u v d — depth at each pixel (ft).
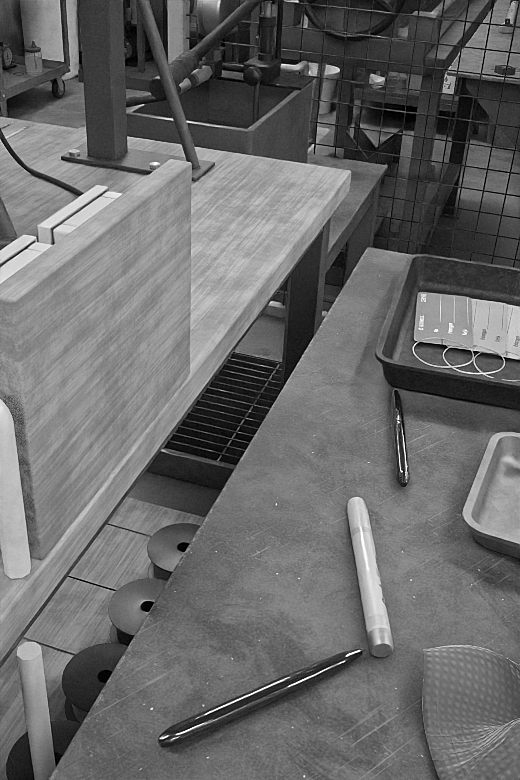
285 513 2.279
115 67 3.663
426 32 7.150
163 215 2.032
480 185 12.210
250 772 1.659
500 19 8.239
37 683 1.946
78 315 1.735
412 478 2.424
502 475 2.445
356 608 2.016
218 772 1.656
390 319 2.944
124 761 1.667
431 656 1.821
